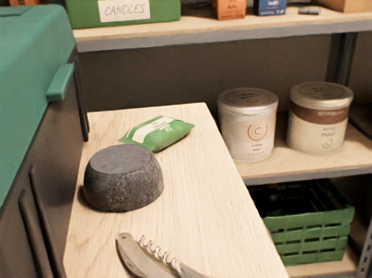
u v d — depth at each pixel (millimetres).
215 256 285
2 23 325
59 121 307
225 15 828
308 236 1156
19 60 229
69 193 329
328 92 1015
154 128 442
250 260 280
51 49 319
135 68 1201
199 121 507
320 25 794
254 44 1201
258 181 981
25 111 218
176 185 373
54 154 278
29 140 214
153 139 423
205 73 1232
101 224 326
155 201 351
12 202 175
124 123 514
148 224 323
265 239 298
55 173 276
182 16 914
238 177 380
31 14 366
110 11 821
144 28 802
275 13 846
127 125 508
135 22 840
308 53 1233
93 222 329
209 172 391
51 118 277
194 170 396
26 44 256
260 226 312
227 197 351
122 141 440
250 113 953
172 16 844
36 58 267
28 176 205
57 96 267
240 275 267
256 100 992
